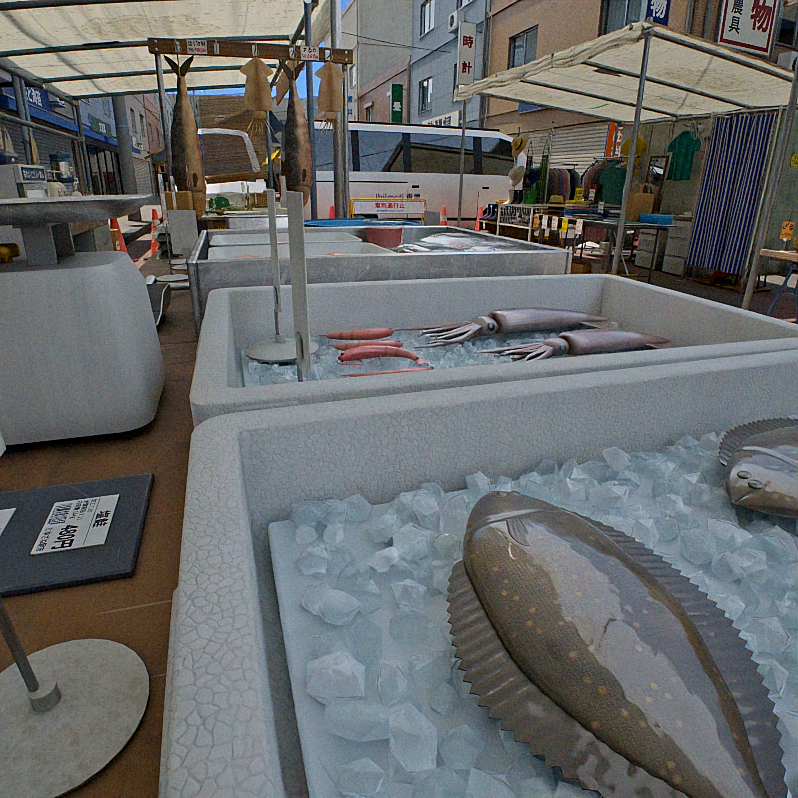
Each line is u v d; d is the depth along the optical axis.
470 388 0.332
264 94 1.988
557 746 0.157
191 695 0.129
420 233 1.304
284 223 3.772
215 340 0.424
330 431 0.291
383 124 8.131
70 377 0.431
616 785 0.146
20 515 0.348
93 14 3.070
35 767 0.191
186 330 0.821
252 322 0.641
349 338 0.628
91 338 0.428
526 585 0.208
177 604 0.160
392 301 0.686
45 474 0.410
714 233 5.566
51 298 0.413
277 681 0.213
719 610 0.208
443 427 0.315
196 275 0.694
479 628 0.199
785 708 0.183
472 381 0.352
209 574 0.171
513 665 0.183
